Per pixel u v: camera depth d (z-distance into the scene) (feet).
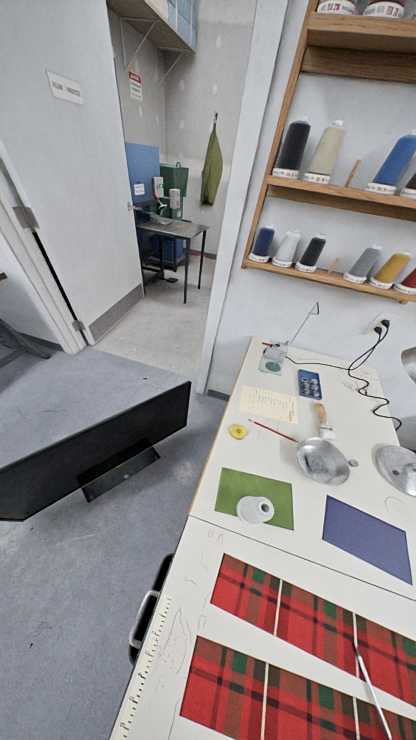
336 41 1.377
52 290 4.629
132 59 6.408
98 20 3.739
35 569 3.007
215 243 12.065
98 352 6.180
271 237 2.262
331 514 1.753
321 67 1.517
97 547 3.240
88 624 2.720
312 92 1.631
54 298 4.742
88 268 5.213
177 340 6.974
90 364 5.821
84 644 2.609
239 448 2.069
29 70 3.023
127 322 7.365
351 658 1.240
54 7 3.090
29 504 2.987
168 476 4.052
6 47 2.733
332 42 1.394
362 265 2.192
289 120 1.764
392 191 1.746
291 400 2.567
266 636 1.265
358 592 1.443
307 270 2.354
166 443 4.500
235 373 4.505
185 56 7.602
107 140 4.659
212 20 6.923
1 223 3.432
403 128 1.633
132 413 2.873
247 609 1.330
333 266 2.326
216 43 7.220
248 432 2.202
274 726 1.063
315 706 1.115
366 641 1.292
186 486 3.965
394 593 1.544
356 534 1.674
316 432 2.293
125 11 5.615
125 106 7.041
